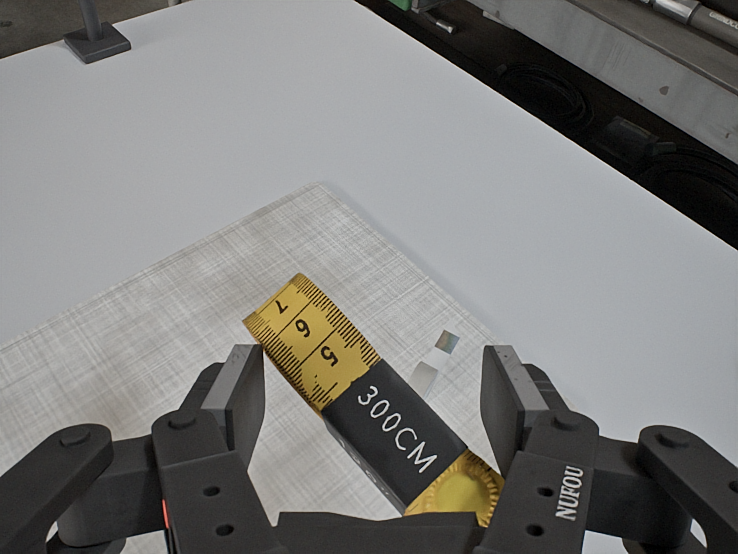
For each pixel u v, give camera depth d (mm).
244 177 602
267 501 401
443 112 704
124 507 108
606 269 570
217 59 730
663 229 613
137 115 648
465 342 497
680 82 629
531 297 539
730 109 602
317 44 772
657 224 617
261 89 699
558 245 584
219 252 533
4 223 535
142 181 585
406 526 89
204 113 661
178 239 543
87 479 101
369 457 140
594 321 529
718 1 681
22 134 612
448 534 86
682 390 492
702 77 609
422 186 619
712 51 631
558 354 503
